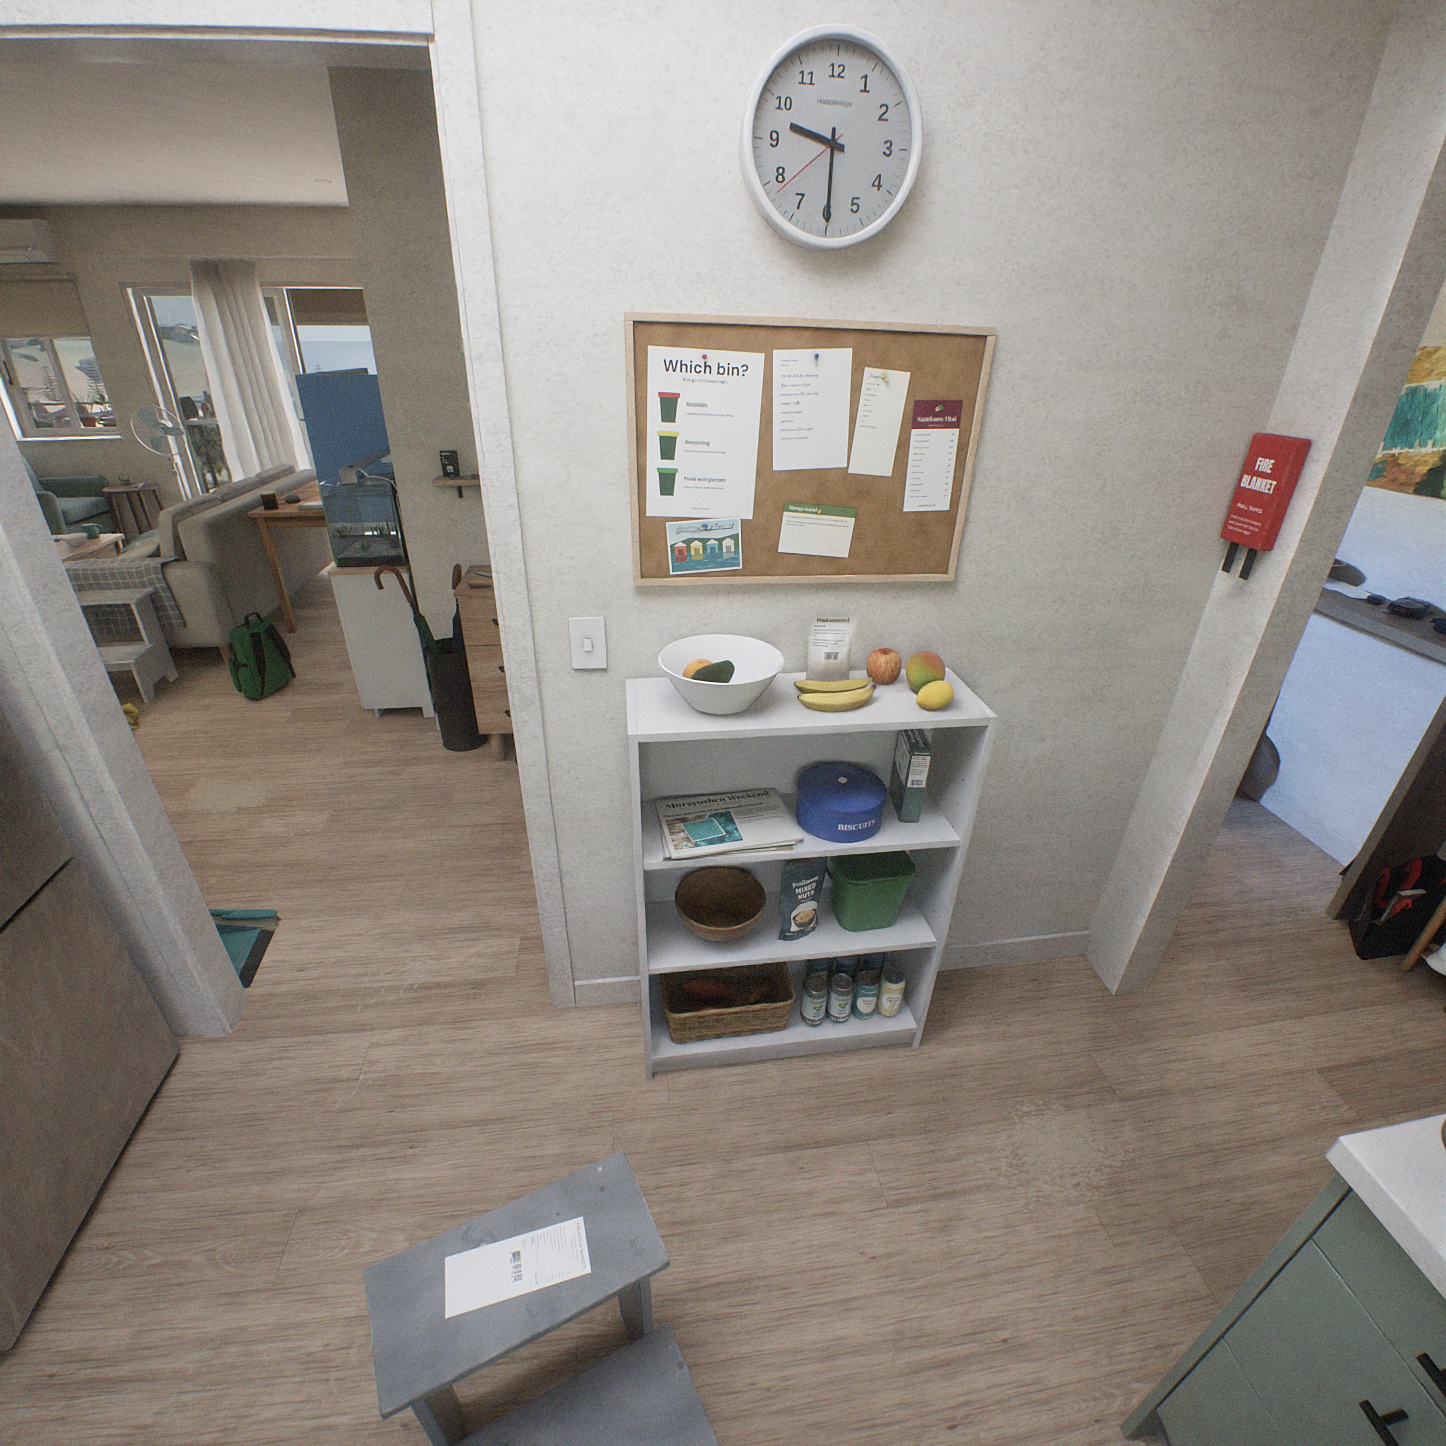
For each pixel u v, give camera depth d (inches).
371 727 133.34
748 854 59.36
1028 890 81.20
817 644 58.96
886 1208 60.73
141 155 149.56
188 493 249.14
